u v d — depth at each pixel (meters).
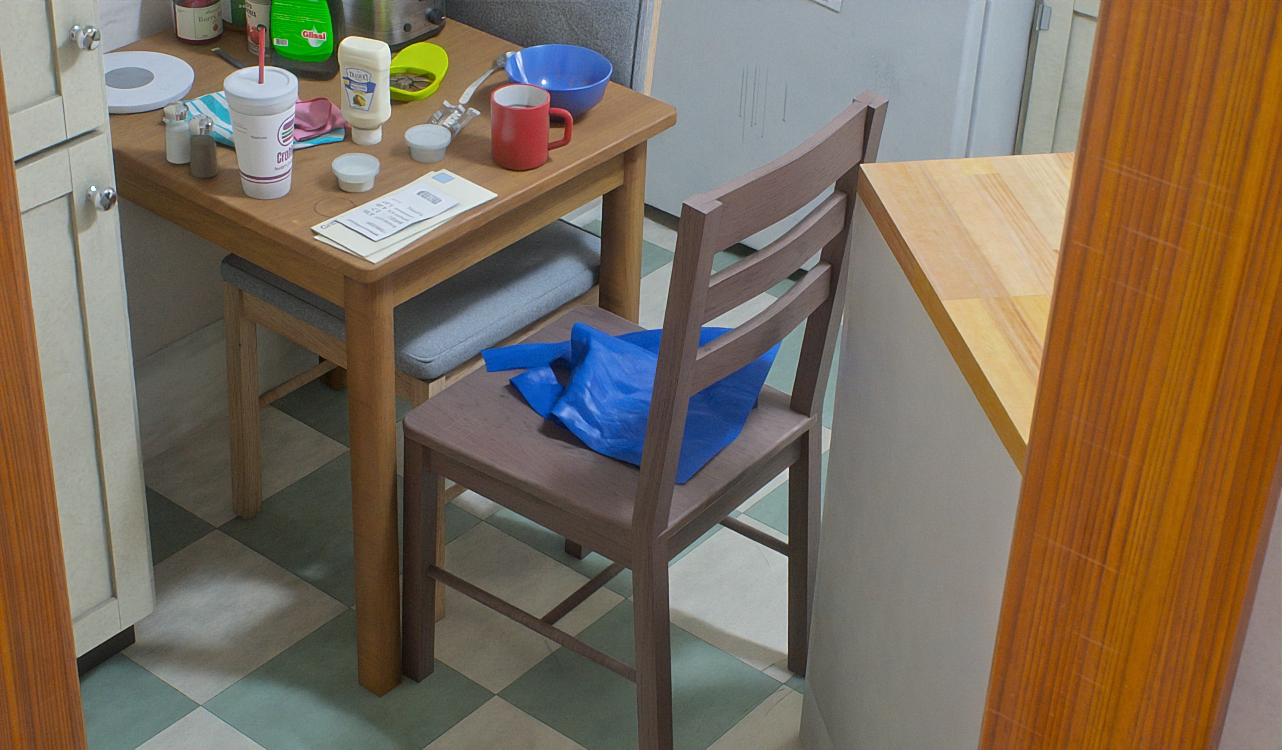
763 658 3.353
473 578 3.490
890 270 2.612
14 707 2.053
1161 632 1.042
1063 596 1.072
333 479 3.700
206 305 3.725
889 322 2.630
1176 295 0.961
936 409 2.478
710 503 2.932
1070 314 1.002
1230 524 0.992
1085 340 1.002
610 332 3.259
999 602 2.316
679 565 3.539
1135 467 1.013
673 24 4.226
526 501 2.974
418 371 3.144
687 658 3.346
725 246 2.630
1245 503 0.982
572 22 3.323
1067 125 3.999
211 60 3.304
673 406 2.712
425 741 3.169
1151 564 1.029
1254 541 0.990
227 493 3.656
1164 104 0.927
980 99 3.927
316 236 2.861
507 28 3.408
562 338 3.240
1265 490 0.975
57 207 2.786
